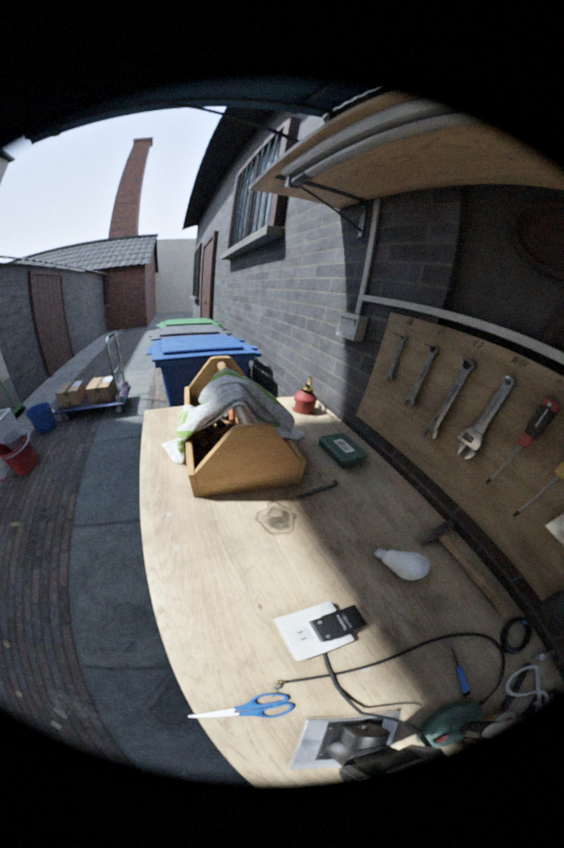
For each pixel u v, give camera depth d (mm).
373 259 484
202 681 162
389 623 256
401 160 140
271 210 769
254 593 310
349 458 582
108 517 1143
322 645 212
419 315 436
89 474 1396
